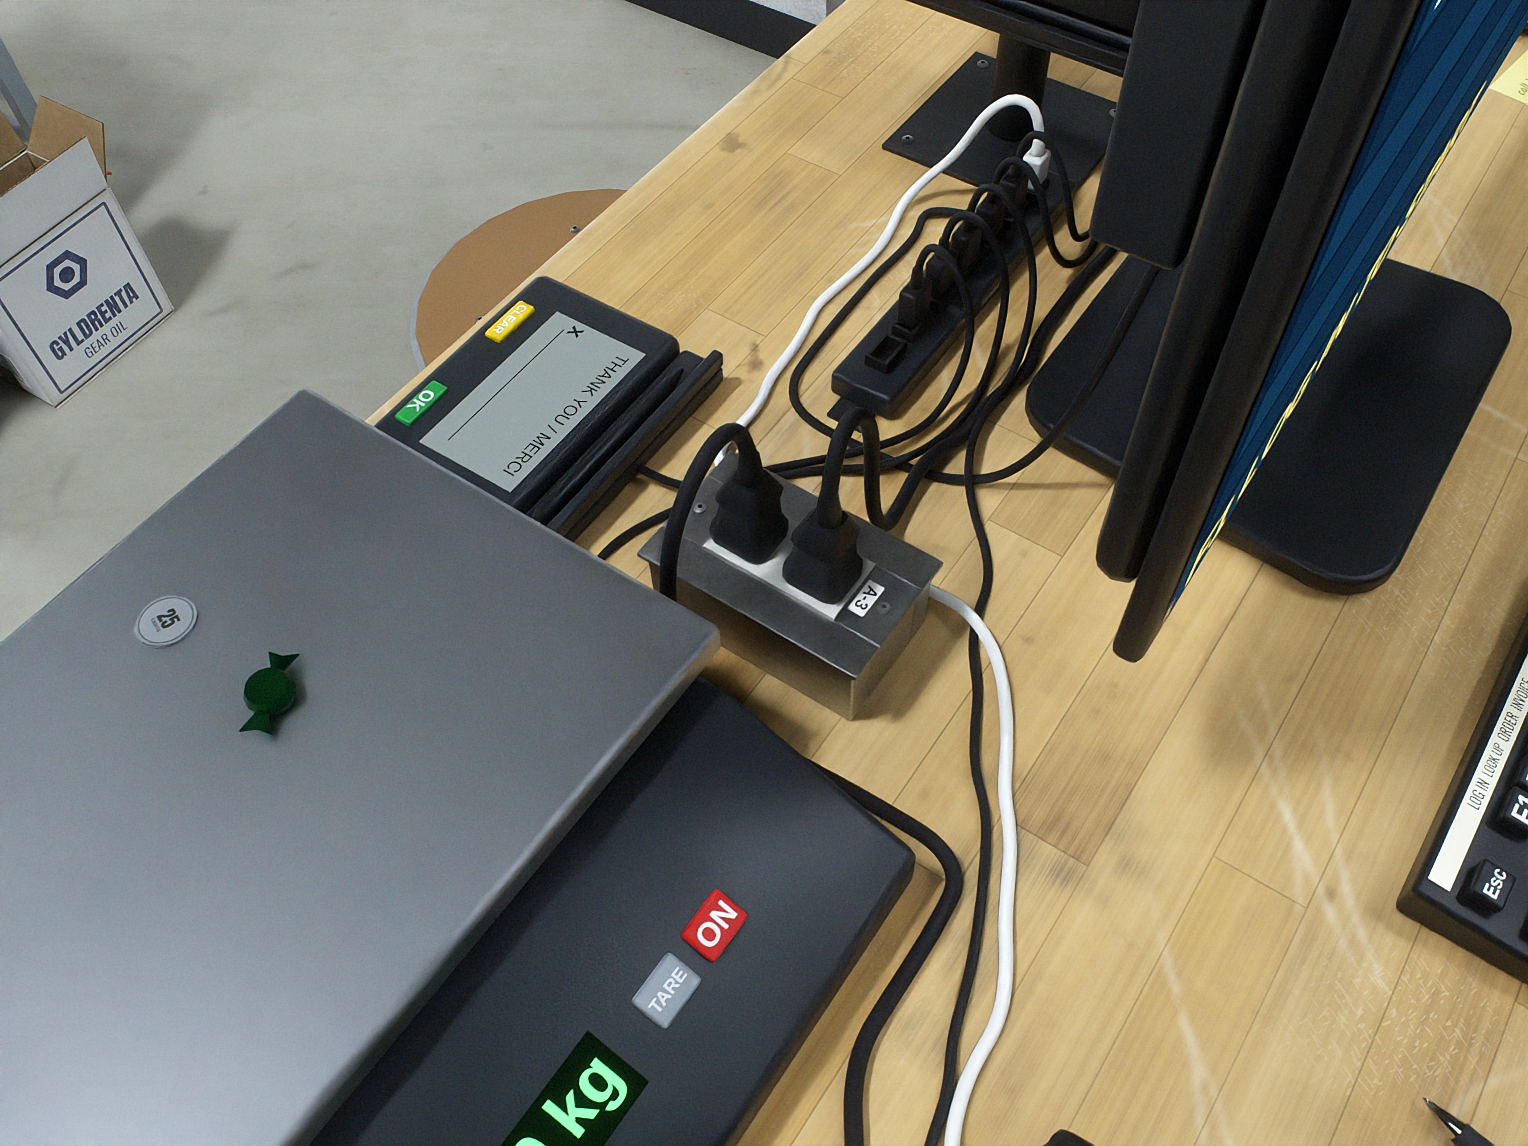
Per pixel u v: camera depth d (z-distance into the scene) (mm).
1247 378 345
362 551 517
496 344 685
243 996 416
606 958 457
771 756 502
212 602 505
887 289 735
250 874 440
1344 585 598
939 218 769
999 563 624
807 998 475
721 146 812
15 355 1912
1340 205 310
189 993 417
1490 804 523
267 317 2106
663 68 2477
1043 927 521
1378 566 599
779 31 2435
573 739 467
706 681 510
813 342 712
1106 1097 483
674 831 480
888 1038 497
